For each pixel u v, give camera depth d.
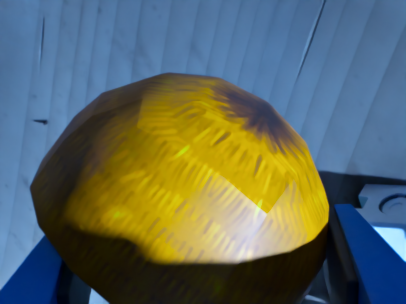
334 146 0.303
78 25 0.319
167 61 0.312
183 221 0.163
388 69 0.274
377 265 0.168
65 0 0.314
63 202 0.170
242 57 0.296
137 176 0.164
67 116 0.352
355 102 0.288
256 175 0.168
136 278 0.166
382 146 0.294
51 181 0.174
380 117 0.287
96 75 0.331
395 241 0.292
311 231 0.175
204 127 0.168
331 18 0.271
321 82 0.289
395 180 0.301
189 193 0.163
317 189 0.180
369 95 0.284
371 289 0.159
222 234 0.165
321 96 0.292
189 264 0.165
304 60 0.286
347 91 0.286
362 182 0.308
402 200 0.296
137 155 0.165
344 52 0.277
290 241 0.170
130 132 0.167
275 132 0.176
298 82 0.293
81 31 0.320
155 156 0.164
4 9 0.329
